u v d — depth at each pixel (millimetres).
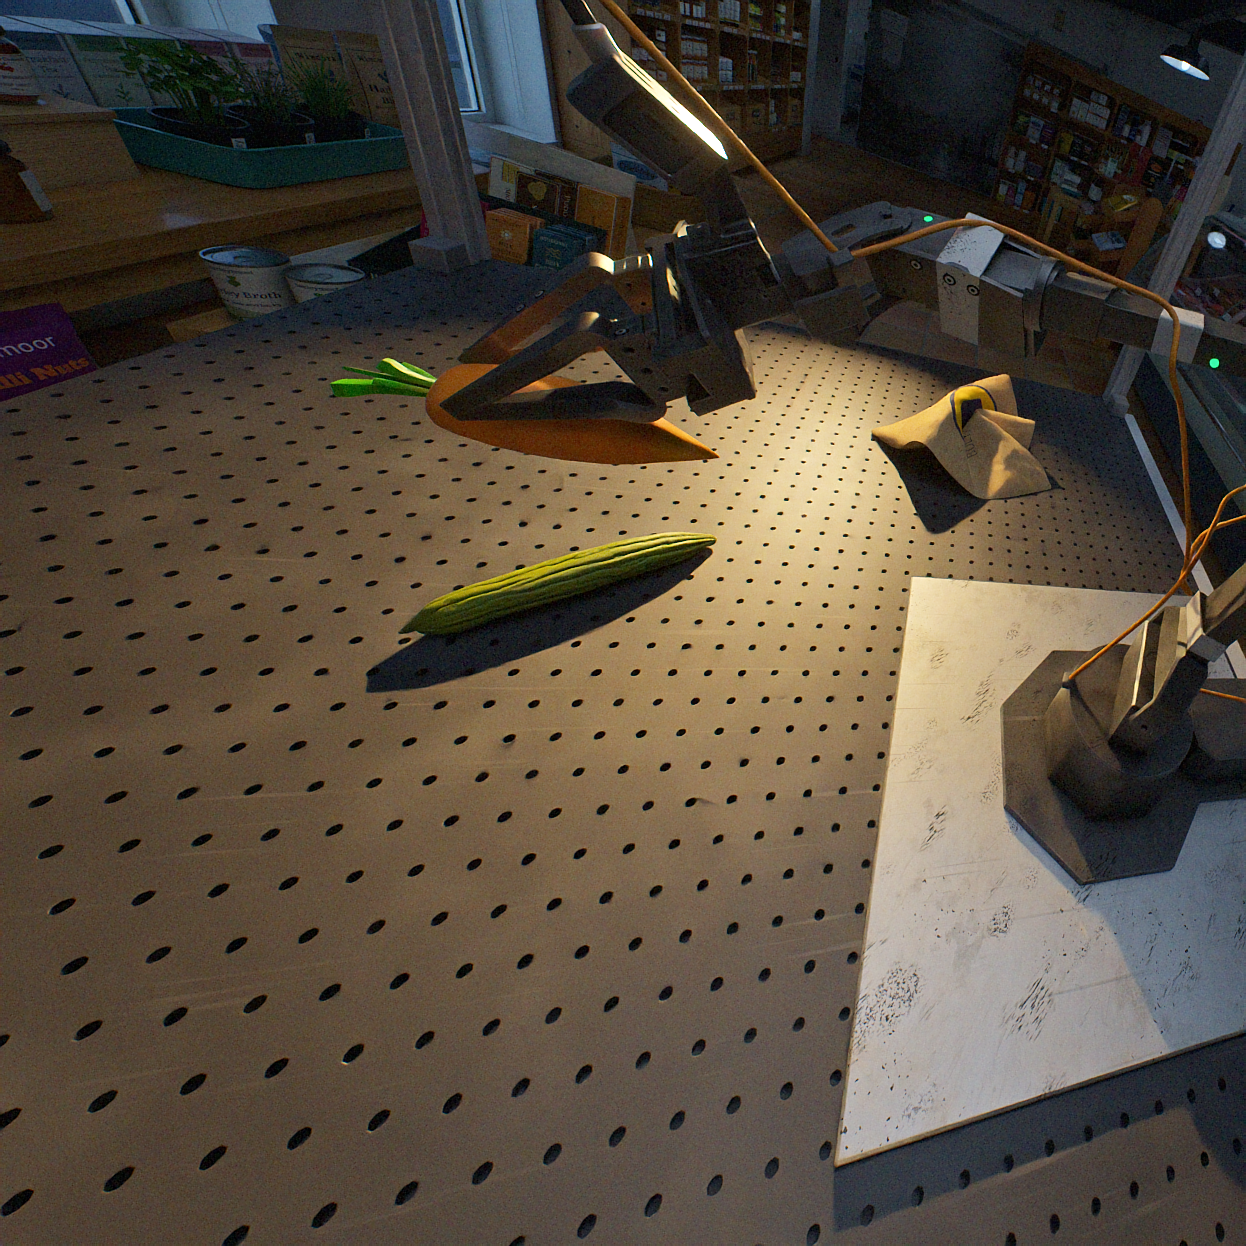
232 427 468
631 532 523
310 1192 225
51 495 384
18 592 338
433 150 693
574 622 439
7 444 399
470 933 294
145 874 273
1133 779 417
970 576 635
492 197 1123
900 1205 274
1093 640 609
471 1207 235
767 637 487
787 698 451
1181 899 426
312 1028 255
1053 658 559
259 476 443
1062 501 823
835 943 342
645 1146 261
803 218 255
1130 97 5367
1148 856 435
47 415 424
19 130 731
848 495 669
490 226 1103
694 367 229
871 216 299
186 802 296
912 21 6182
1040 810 434
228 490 427
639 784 371
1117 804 432
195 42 1027
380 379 232
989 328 328
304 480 454
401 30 633
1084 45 6723
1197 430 2258
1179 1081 348
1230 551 2186
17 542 357
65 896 260
